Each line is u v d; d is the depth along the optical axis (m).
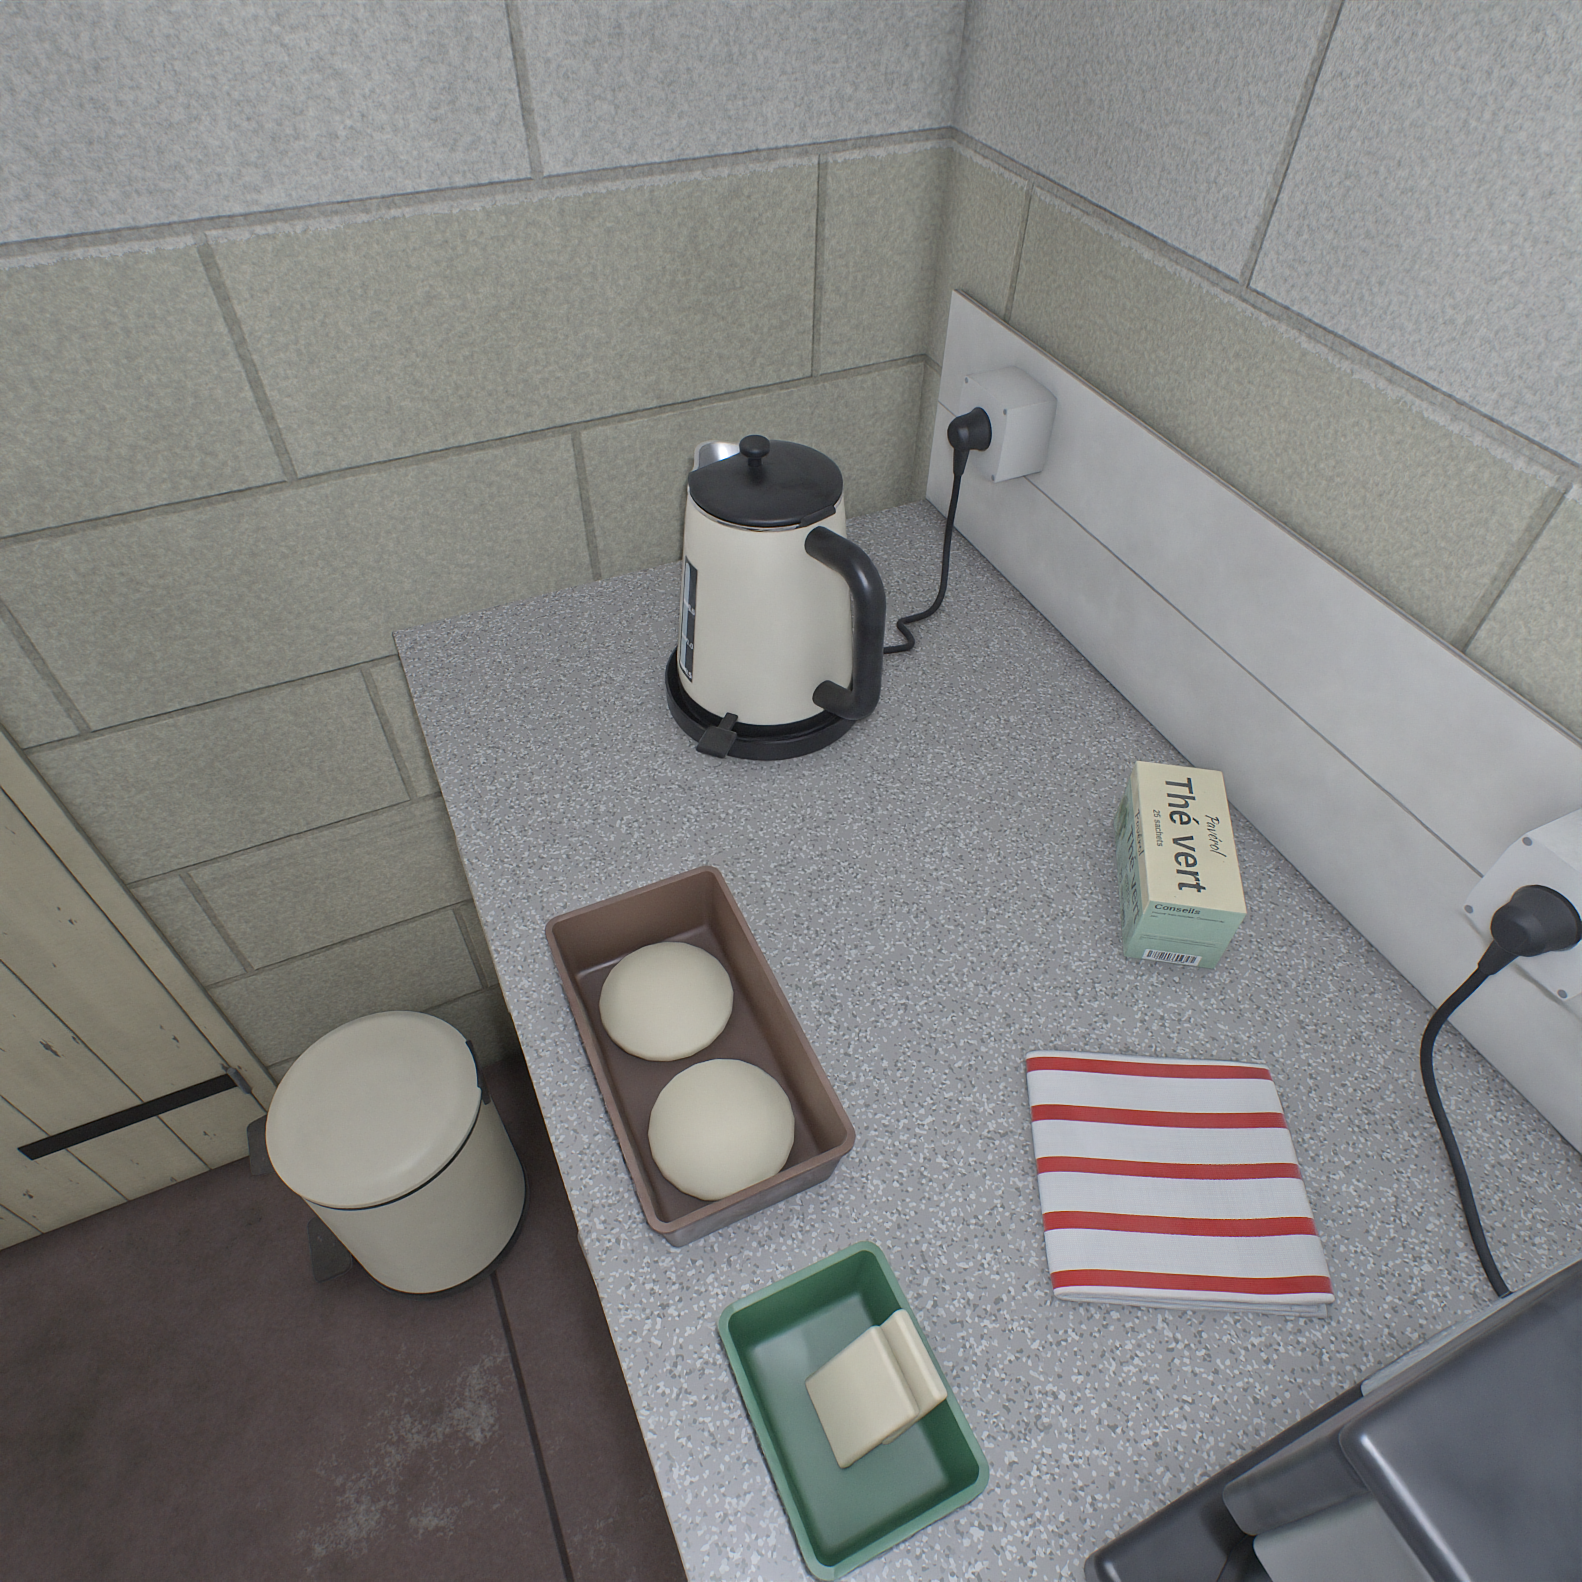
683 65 0.804
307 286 0.798
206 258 0.757
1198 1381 0.559
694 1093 0.641
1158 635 0.866
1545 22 0.493
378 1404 1.332
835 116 0.880
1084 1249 0.593
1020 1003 0.717
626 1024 0.676
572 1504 1.263
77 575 0.871
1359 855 0.739
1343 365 0.645
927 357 1.082
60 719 0.952
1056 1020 0.708
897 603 1.025
